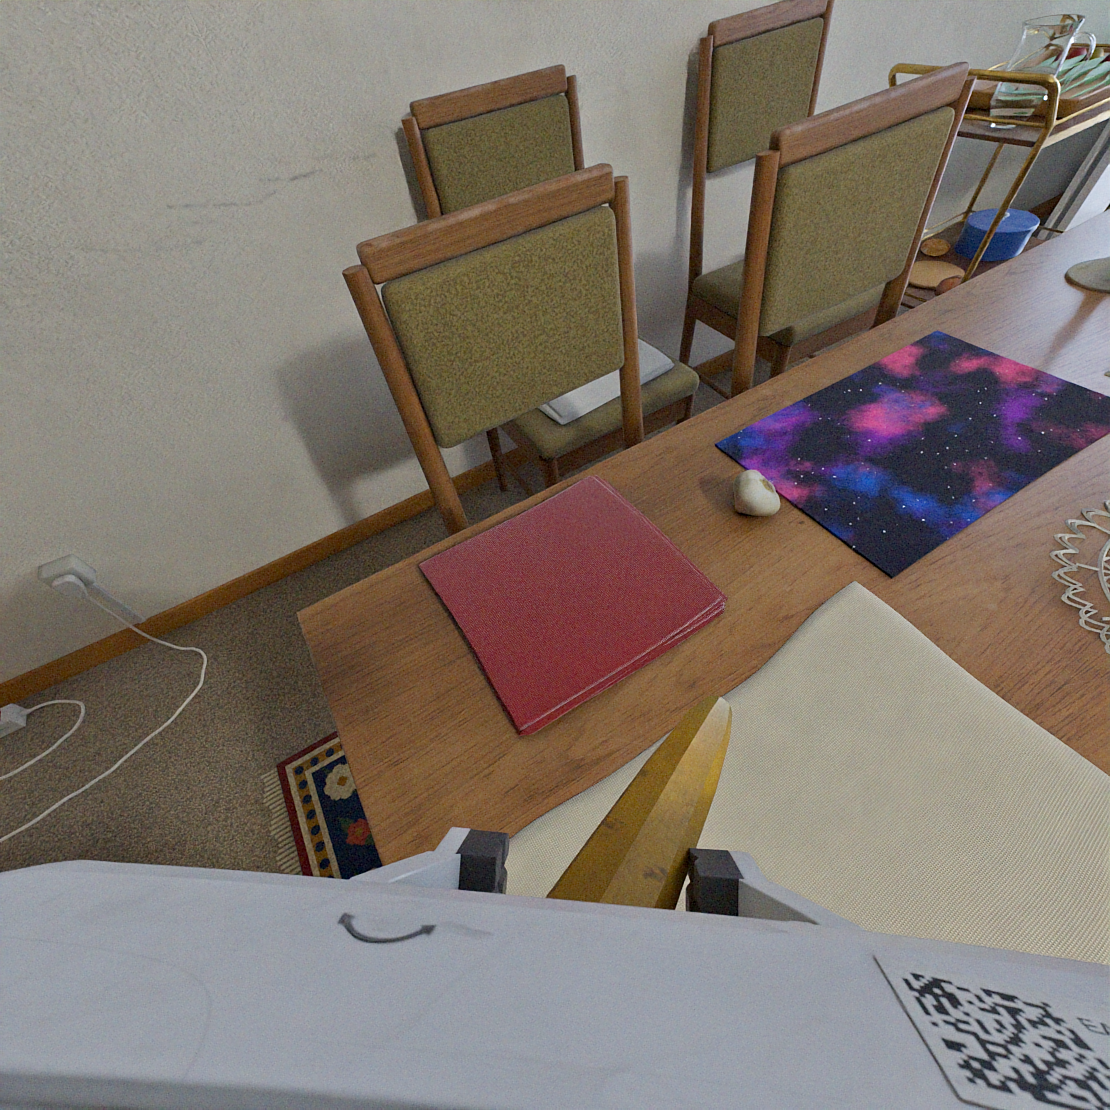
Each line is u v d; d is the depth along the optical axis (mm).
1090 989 71
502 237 607
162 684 1344
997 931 306
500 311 645
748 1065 55
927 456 541
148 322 999
